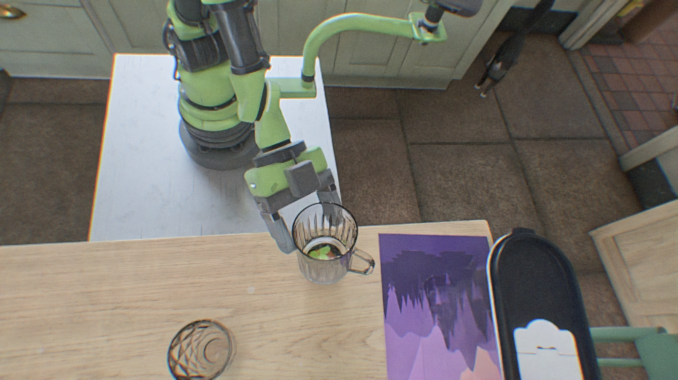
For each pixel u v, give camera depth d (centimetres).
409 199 160.6
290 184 39.9
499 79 183.3
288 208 74.2
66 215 131.6
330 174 43.7
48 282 55.2
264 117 39.6
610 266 160.6
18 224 127.4
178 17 46.4
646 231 142.2
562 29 230.0
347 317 61.0
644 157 180.1
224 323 57.2
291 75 89.6
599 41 233.6
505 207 168.1
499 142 185.3
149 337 54.5
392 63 161.8
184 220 69.3
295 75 89.9
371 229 68.7
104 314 54.7
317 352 57.8
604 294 157.8
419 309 63.4
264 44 143.2
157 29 136.3
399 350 59.9
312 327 59.3
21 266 55.5
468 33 151.0
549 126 196.5
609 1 197.5
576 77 219.4
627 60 235.9
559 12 217.6
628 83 225.5
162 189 71.1
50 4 117.4
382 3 132.4
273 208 39.7
